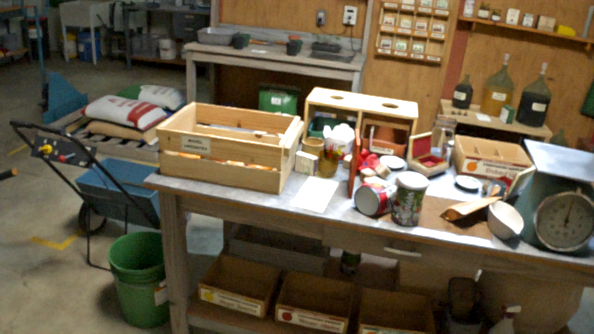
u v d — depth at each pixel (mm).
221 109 1701
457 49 3484
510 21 3209
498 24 3191
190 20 5398
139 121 3447
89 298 2079
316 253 2214
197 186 1485
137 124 3442
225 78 4061
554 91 3431
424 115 3784
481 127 3679
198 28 5421
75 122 4074
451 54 3513
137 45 5800
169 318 2018
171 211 1556
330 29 3656
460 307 1727
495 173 1702
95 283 2180
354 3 3520
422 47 3522
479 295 1904
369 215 1391
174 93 3972
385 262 2203
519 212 1426
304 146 1695
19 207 2718
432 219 1414
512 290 1677
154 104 3884
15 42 5710
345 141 1791
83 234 2541
